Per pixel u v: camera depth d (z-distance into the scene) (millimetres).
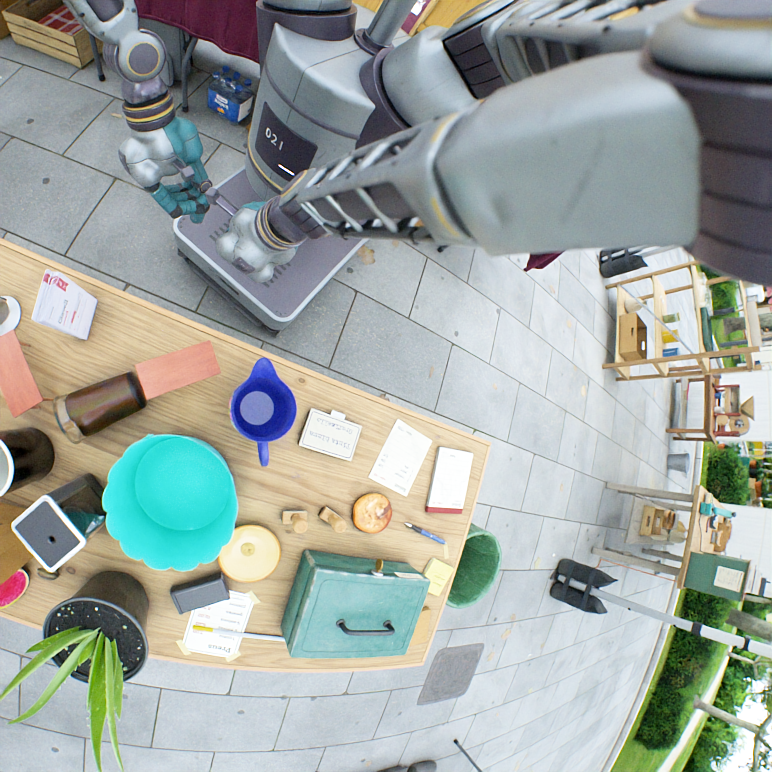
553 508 2082
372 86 413
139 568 415
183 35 849
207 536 439
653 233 113
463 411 1716
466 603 861
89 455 398
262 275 524
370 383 1465
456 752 1563
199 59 1117
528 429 1977
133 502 410
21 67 687
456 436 741
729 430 3169
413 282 1622
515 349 1964
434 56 351
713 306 5348
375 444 641
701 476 4366
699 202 88
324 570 482
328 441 581
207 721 943
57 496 282
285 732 1091
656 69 69
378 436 645
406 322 1582
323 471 586
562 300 2306
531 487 1966
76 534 277
